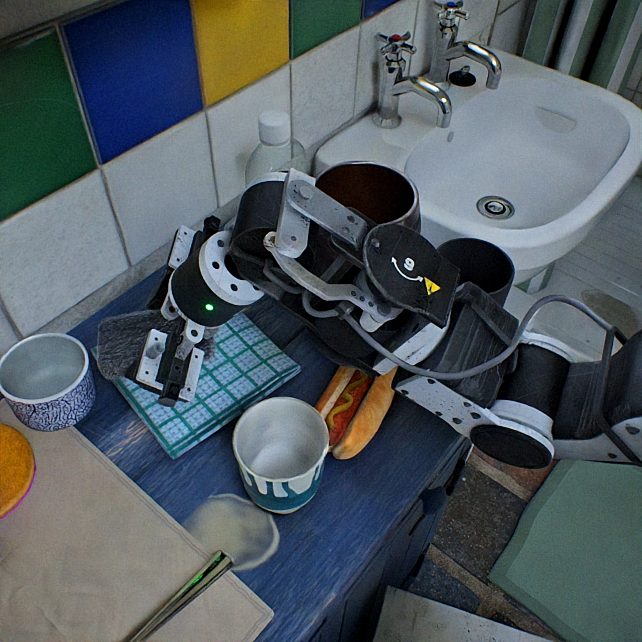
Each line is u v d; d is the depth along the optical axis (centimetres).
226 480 59.9
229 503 58.4
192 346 46.4
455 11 98.0
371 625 111.4
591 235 204.1
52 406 58.4
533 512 145.7
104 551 55.1
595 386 41.5
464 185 112.5
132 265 77.4
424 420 64.8
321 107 92.0
